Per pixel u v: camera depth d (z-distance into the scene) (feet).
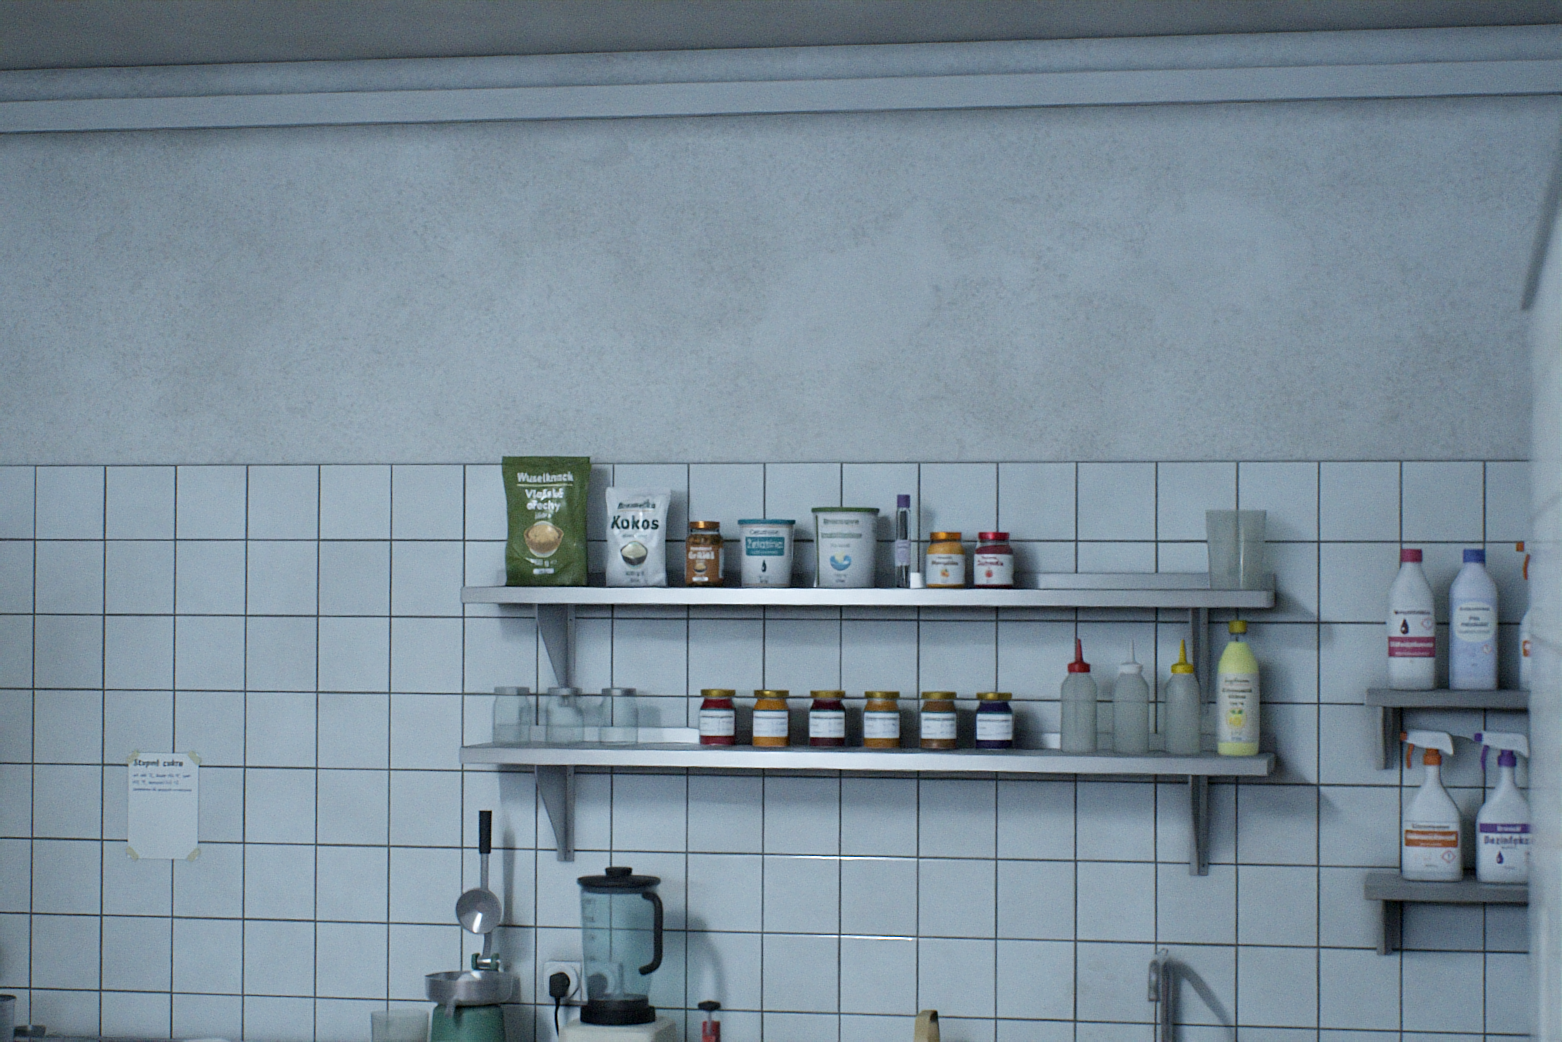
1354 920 19.670
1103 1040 19.958
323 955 20.984
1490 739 18.973
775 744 19.835
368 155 21.069
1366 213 19.773
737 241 20.561
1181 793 19.897
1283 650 19.793
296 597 21.077
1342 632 19.724
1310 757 19.745
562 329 20.779
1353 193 19.791
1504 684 19.524
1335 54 19.833
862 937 20.276
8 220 21.565
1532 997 13.558
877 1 18.918
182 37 20.267
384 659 20.947
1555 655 10.635
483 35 20.142
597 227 20.748
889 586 20.269
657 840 20.555
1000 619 20.152
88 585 21.370
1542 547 12.112
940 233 20.299
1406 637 19.113
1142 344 20.029
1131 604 19.163
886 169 20.378
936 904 20.186
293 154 21.173
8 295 21.552
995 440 20.199
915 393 20.308
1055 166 20.163
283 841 21.056
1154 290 20.022
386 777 20.926
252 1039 21.068
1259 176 19.908
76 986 21.321
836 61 20.459
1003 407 20.194
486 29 19.926
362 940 20.933
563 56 20.820
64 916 21.350
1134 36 20.067
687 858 20.518
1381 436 19.723
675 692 20.553
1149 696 19.950
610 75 20.754
